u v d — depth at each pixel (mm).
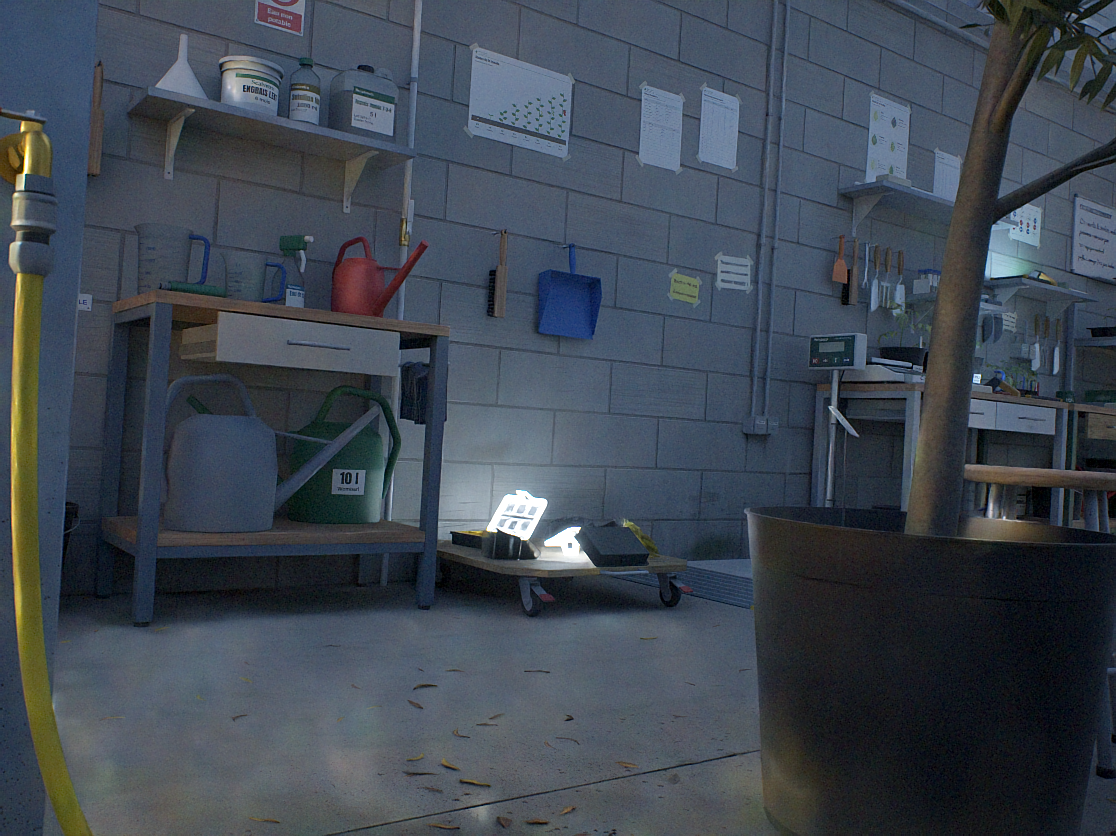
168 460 2521
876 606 1206
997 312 5054
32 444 913
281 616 2629
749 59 4215
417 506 3347
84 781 1389
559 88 3647
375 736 1665
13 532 911
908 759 1200
